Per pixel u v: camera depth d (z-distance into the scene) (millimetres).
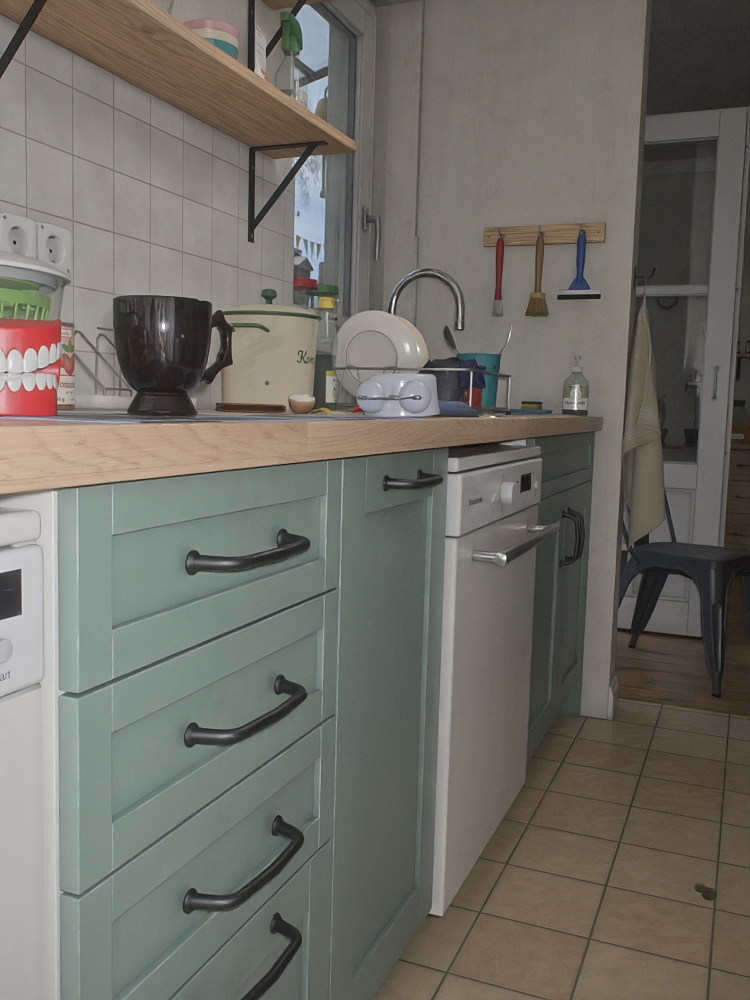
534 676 2173
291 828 935
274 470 900
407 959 1555
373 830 1240
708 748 2573
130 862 723
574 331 2730
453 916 1690
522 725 1968
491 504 1595
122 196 1547
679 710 2894
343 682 1092
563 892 1785
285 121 1729
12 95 1310
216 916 851
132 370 894
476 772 1634
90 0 1224
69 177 1427
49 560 649
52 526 646
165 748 770
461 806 1555
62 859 669
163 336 879
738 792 2280
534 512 1943
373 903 1259
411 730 1361
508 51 2736
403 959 1555
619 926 1673
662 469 2723
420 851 1414
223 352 978
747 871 1887
